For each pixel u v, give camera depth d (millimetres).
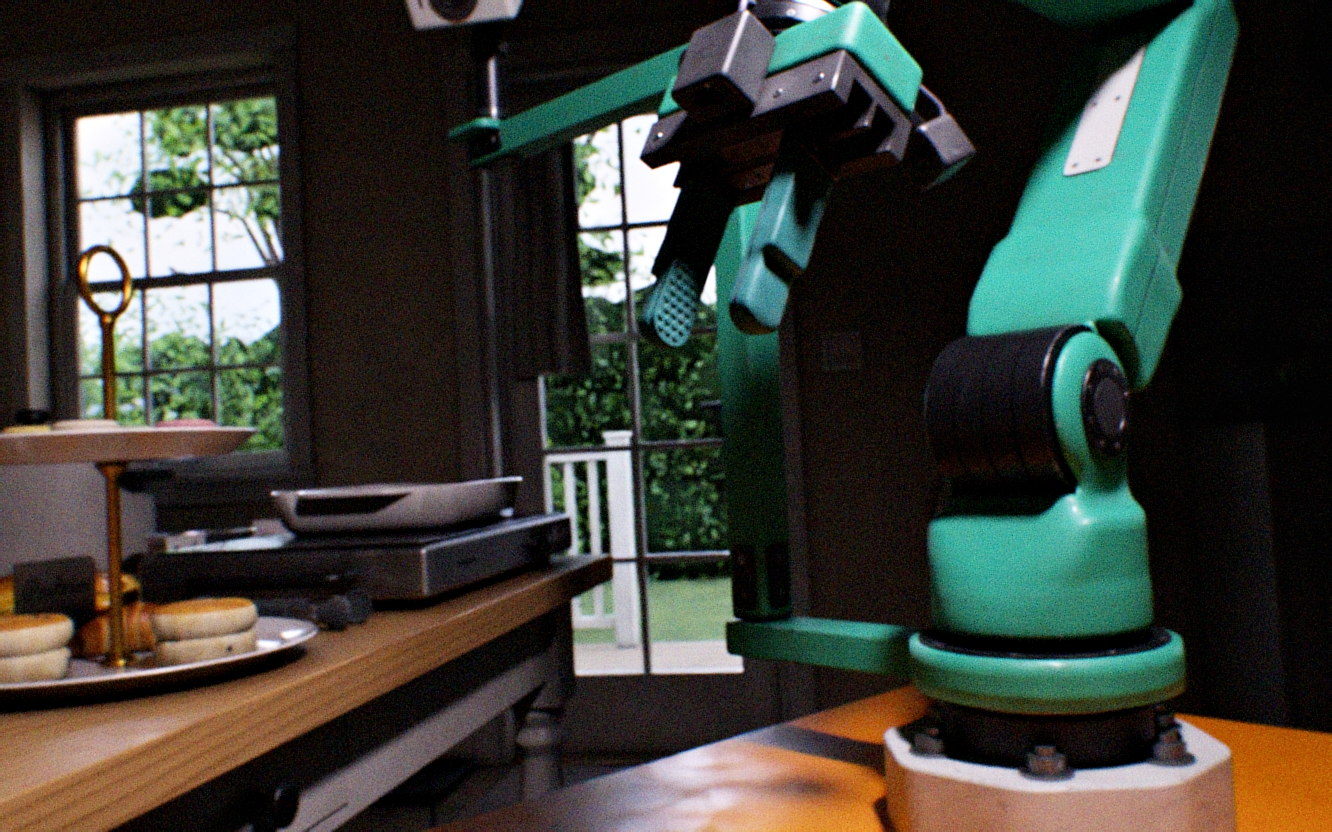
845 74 421
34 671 723
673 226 472
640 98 846
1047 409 547
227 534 1349
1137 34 710
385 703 960
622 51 3277
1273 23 2983
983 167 3106
